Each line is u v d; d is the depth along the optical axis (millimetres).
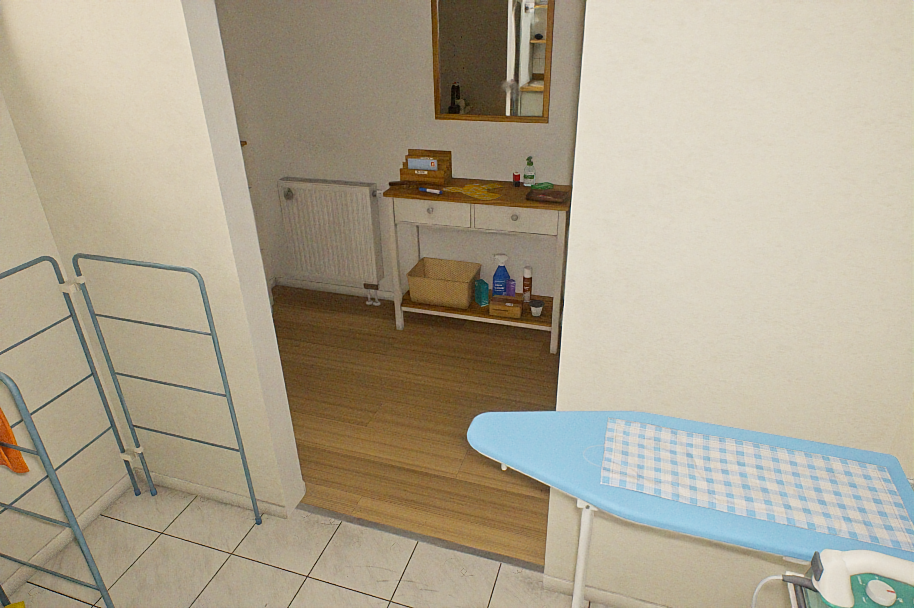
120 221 1777
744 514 996
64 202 1817
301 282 3901
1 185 1731
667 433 1179
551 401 2762
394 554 2018
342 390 2880
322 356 3162
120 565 2005
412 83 3082
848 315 1228
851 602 783
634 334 1403
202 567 1990
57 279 1937
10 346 1747
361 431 2601
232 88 3344
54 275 1926
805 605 841
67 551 2062
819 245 1186
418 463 2413
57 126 1690
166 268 1717
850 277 1194
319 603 1860
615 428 1196
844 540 946
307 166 3507
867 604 784
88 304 1904
